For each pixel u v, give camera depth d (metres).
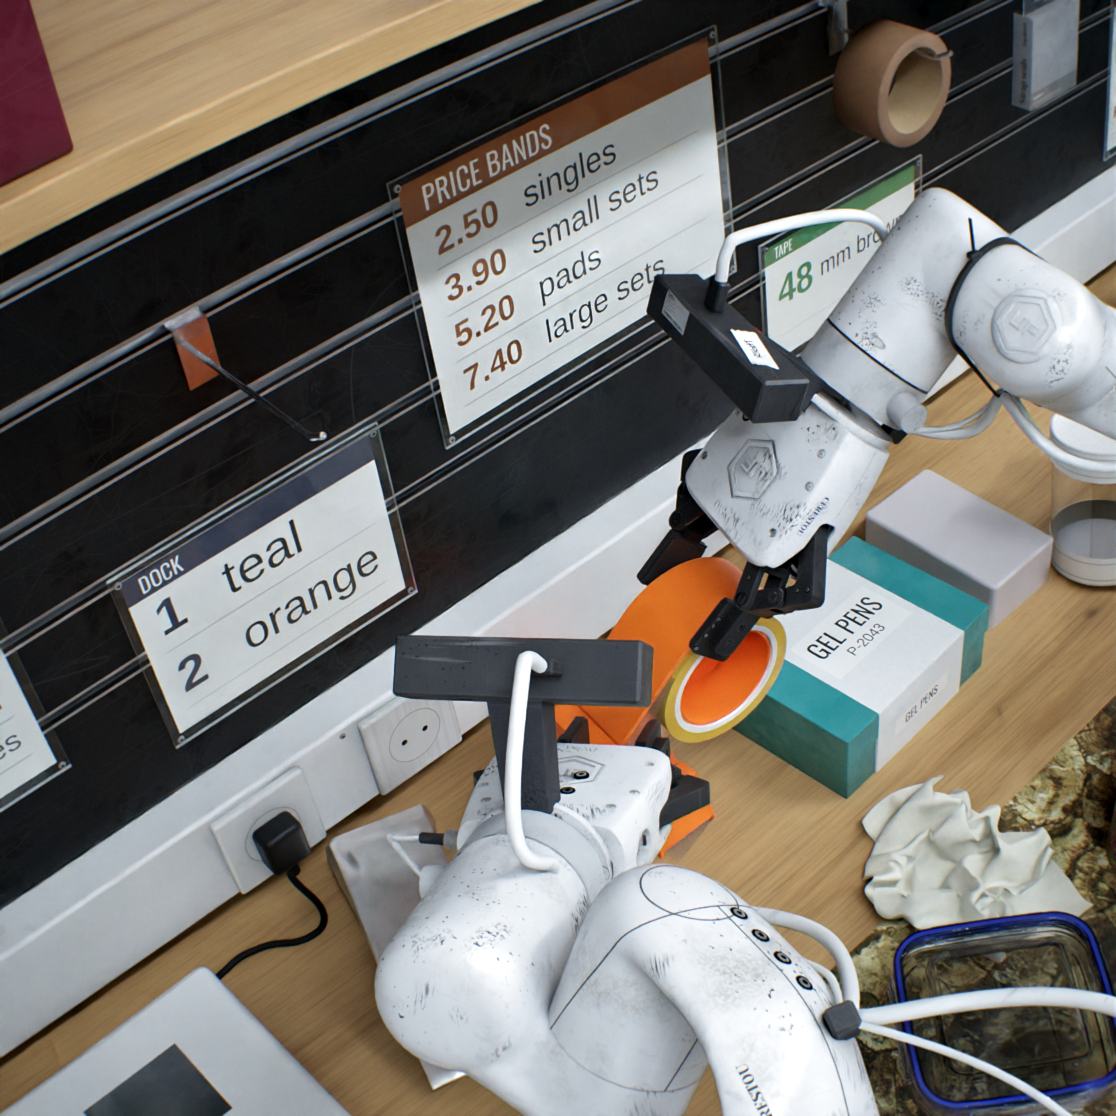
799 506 0.879
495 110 1.031
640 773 0.813
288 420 0.889
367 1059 1.116
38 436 0.906
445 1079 1.081
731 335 0.822
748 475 0.911
